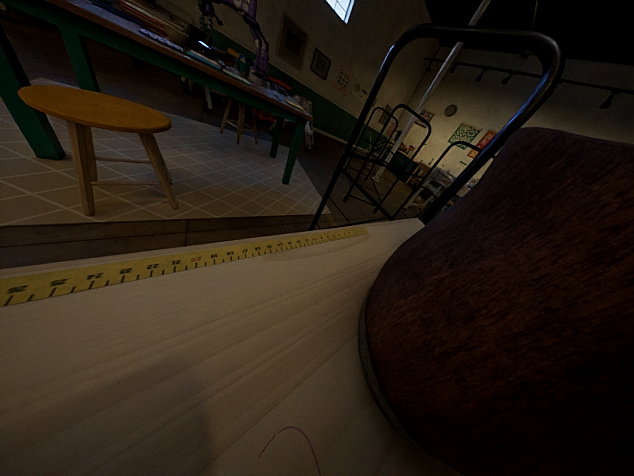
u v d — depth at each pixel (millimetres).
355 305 145
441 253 76
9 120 767
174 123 1451
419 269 82
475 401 53
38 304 68
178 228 790
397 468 83
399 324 78
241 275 117
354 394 97
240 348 89
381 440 88
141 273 92
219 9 2340
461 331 58
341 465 75
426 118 5189
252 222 1043
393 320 82
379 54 4047
